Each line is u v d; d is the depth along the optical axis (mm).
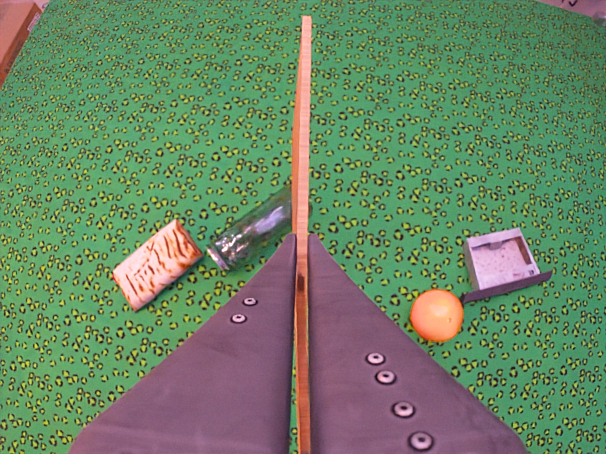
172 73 750
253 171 681
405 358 70
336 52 767
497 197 672
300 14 802
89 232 644
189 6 814
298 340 137
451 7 825
